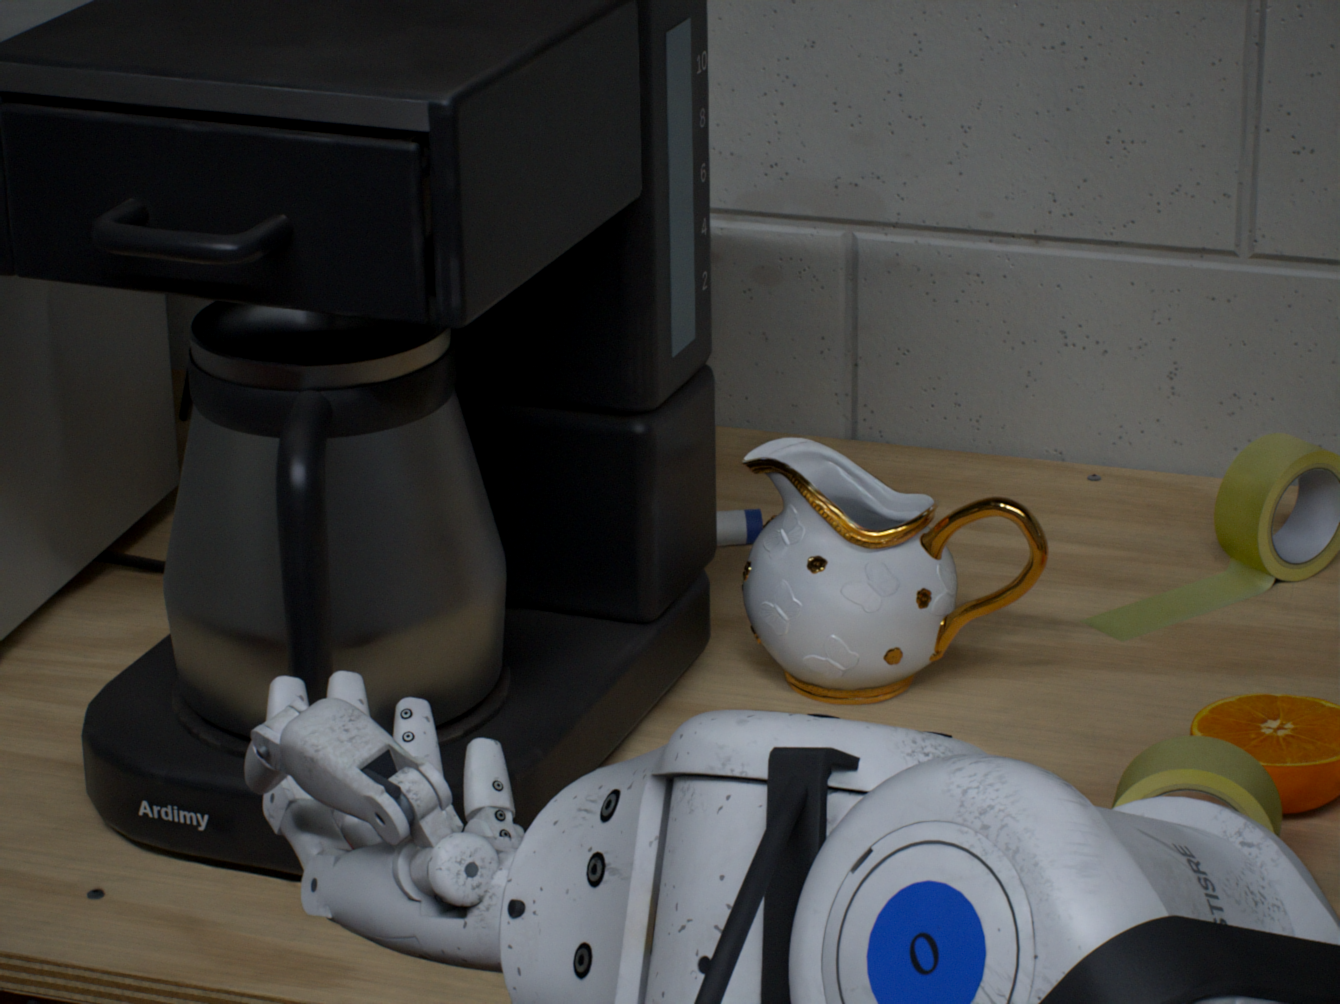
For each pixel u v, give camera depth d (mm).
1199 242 1665
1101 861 653
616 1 1311
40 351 1524
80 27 1280
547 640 1430
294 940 1285
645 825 760
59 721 1466
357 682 959
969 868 665
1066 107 1661
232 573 1307
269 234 1203
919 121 1689
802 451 1473
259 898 1316
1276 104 1627
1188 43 1630
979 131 1680
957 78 1674
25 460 1520
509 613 1456
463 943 827
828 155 1711
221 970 1265
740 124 1720
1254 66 1624
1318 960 676
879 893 679
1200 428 1701
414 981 1255
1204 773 1263
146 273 1249
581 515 1428
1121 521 1653
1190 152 1650
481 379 1422
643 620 1438
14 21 1539
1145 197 1665
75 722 1464
